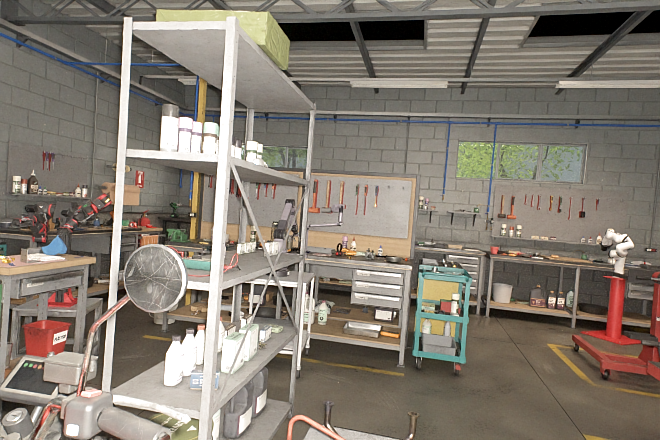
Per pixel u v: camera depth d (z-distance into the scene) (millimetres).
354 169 7218
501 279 6747
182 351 1828
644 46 4950
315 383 3348
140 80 6504
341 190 4465
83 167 5667
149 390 1742
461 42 5115
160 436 591
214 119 7754
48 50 5079
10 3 4610
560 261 5872
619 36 4499
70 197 5347
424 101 6960
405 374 3682
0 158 4617
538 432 2866
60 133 5311
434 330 4509
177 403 1648
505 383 3671
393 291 3871
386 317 4625
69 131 5437
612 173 6406
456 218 6877
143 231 6035
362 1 4319
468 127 6824
